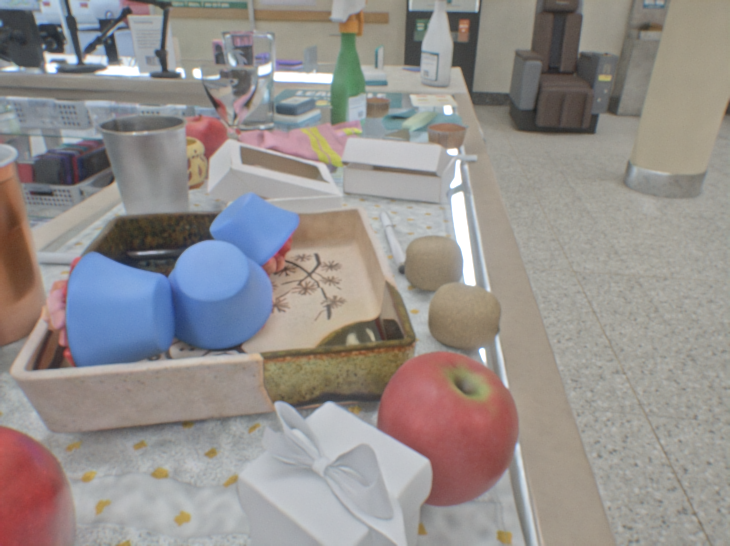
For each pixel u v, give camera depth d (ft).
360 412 1.029
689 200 11.265
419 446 0.747
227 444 0.951
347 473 0.673
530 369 1.174
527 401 1.082
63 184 5.868
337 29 19.828
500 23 19.126
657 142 11.139
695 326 6.961
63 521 0.665
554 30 17.417
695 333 6.816
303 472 0.683
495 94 20.196
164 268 1.425
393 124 3.312
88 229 1.779
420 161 1.962
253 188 1.741
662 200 11.238
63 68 4.937
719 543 4.207
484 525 0.816
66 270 1.521
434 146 1.975
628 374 6.053
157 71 4.858
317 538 0.603
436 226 1.855
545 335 1.293
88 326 0.886
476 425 0.742
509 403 0.800
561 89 15.644
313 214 1.527
